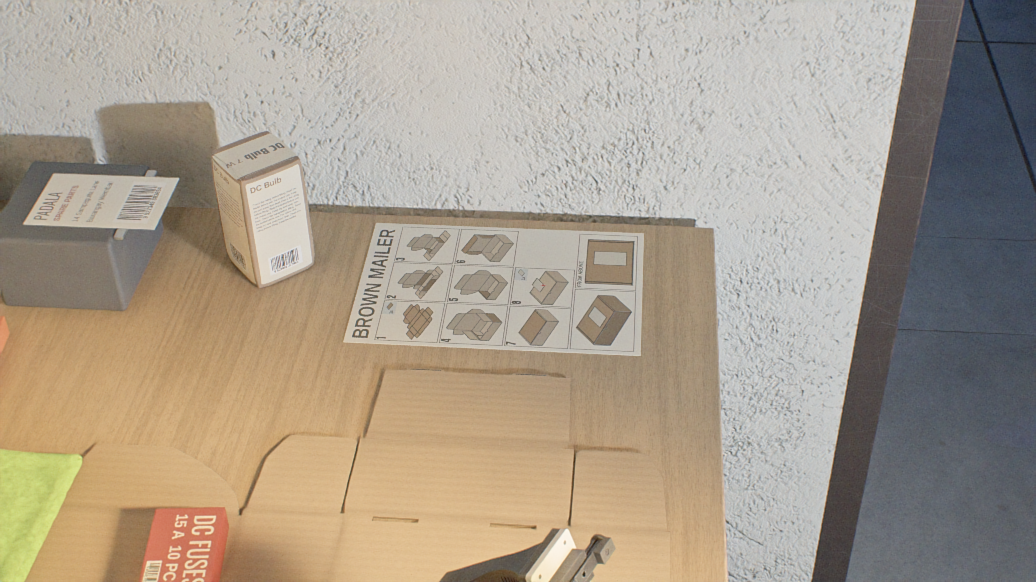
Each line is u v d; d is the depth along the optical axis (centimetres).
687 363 116.2
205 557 97.6
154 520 100.3
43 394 114.4
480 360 116.9
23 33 126.4
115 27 125.2
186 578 96.2
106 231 118.9
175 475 106.7
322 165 132.7
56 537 102.1
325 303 122.9
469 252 128.3
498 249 128.5
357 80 126.5
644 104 125.6
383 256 128.0
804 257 134.7
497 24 121.8
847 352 141.7
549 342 118.4
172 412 112.5
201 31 124.7
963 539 211.6
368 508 103.9
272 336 119.6
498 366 116.3
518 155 130.1
